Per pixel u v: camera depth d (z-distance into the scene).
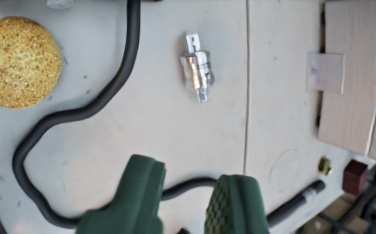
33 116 0.169
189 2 0.209
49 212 0.182
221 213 0.055
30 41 0.130
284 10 0.267
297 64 0.299
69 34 0.168
